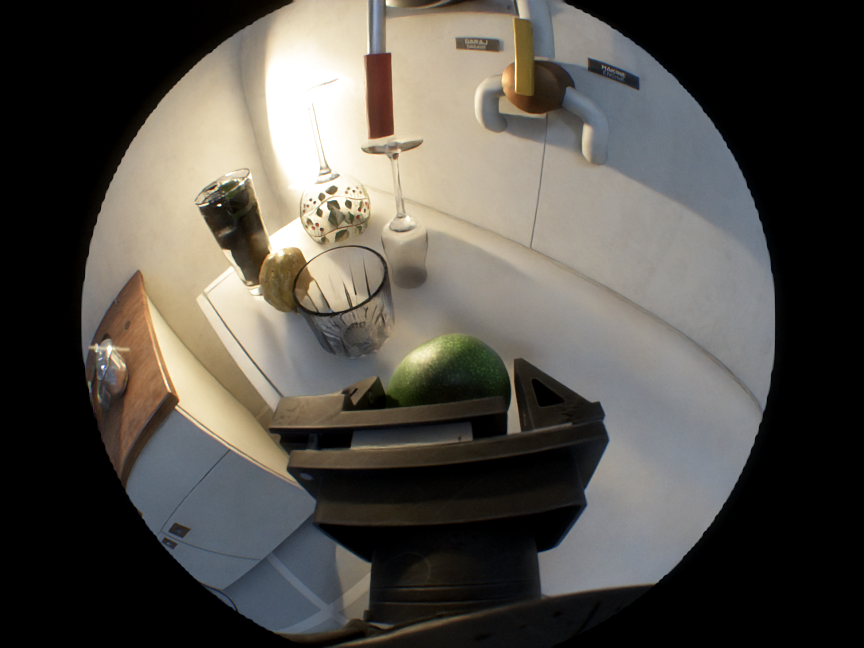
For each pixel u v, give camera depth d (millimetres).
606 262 348
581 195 315
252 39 386
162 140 447
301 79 444
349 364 322
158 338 526
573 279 377
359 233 447
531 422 124
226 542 588
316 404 117
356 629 59
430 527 79
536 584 67
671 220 250
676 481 207
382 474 93
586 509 215
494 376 147
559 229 367
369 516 81
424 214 478
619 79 182
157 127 392
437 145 398
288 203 833
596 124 217
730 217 180
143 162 426
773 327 155
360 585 805
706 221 214
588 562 181
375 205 505
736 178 136
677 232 252
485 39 236
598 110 208
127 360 387
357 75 377
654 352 302
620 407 269
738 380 254
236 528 611
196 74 370
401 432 104
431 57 294
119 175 341
